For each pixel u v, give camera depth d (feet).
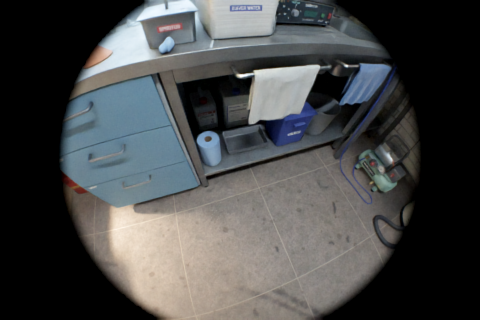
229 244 3.054
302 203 3.574
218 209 3.443
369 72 1.932
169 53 1.272
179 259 2.853
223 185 3.768
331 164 4.207
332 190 3.771
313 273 2.766
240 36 1.488
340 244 3.064
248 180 3.864
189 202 3.508
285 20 1.837
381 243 3.023
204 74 1.591
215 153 2.976
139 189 2.704
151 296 2.432
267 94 1.756
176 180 2.868
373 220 3.307
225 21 1.327
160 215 3.312
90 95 1.238
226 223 3.282
